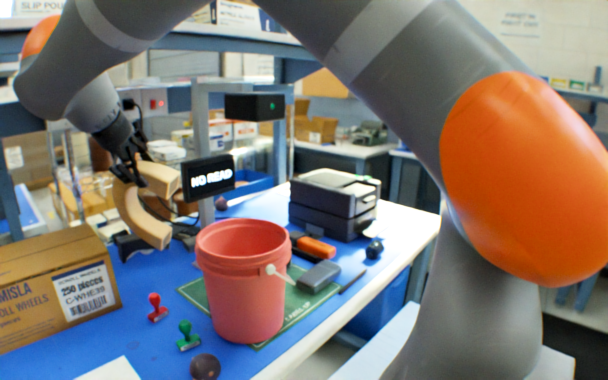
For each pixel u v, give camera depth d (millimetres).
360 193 1028
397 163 2559
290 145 1935
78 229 722
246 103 597
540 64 2284
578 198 201
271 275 574
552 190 207
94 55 370
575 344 1626
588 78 2067
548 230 214
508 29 2357
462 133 238
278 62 1401
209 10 836
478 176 237
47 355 522
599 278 2306
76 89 406
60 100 410
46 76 372
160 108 959
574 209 203
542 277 239
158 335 619
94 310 639
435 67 239
